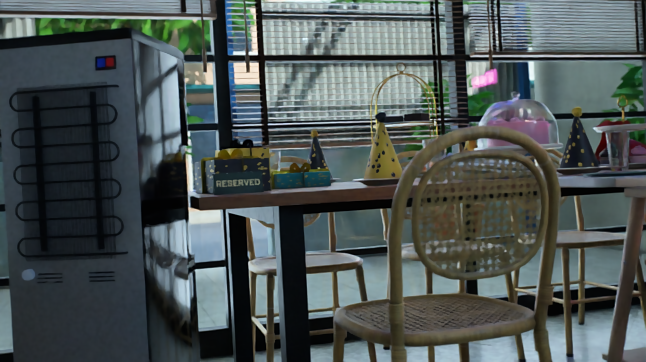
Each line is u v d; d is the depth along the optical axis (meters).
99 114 1.469
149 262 1.506
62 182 1.484
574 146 1.987
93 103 1.478
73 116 1.478
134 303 1.480
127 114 1.476
